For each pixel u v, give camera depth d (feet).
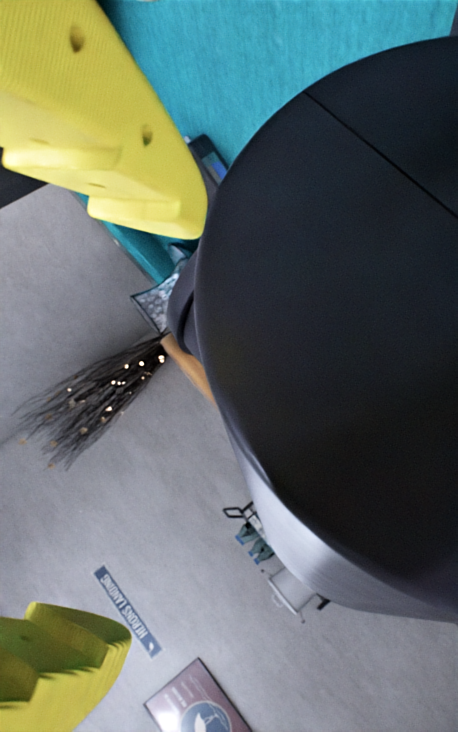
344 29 0.903
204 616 11.643
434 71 0.296
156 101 0.166
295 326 0.253
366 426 0.235
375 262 0.260
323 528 0.223
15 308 10.392
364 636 11.238
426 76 0.296
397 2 0.783
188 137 1.651
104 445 13.133
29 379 12.243
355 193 0.274
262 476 0.234
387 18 0.817
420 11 0.762
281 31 1.037
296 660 11.198
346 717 10.764
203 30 1.259
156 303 2.431
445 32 0.752
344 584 0.326
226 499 12.446
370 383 0.241
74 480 12.905
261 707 10.958
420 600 0.214
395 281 0.256
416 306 0.251
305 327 0.252
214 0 1.145
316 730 10.732
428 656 11.003
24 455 13.223
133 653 11.512
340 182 0.277
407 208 0.269
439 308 0.250
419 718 10.642
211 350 0.252
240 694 11.073
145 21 1.463
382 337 0.248
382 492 0.225
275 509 0.270
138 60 1.671
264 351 0.250
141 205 0.195
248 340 0.252
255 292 0.260
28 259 9.734
